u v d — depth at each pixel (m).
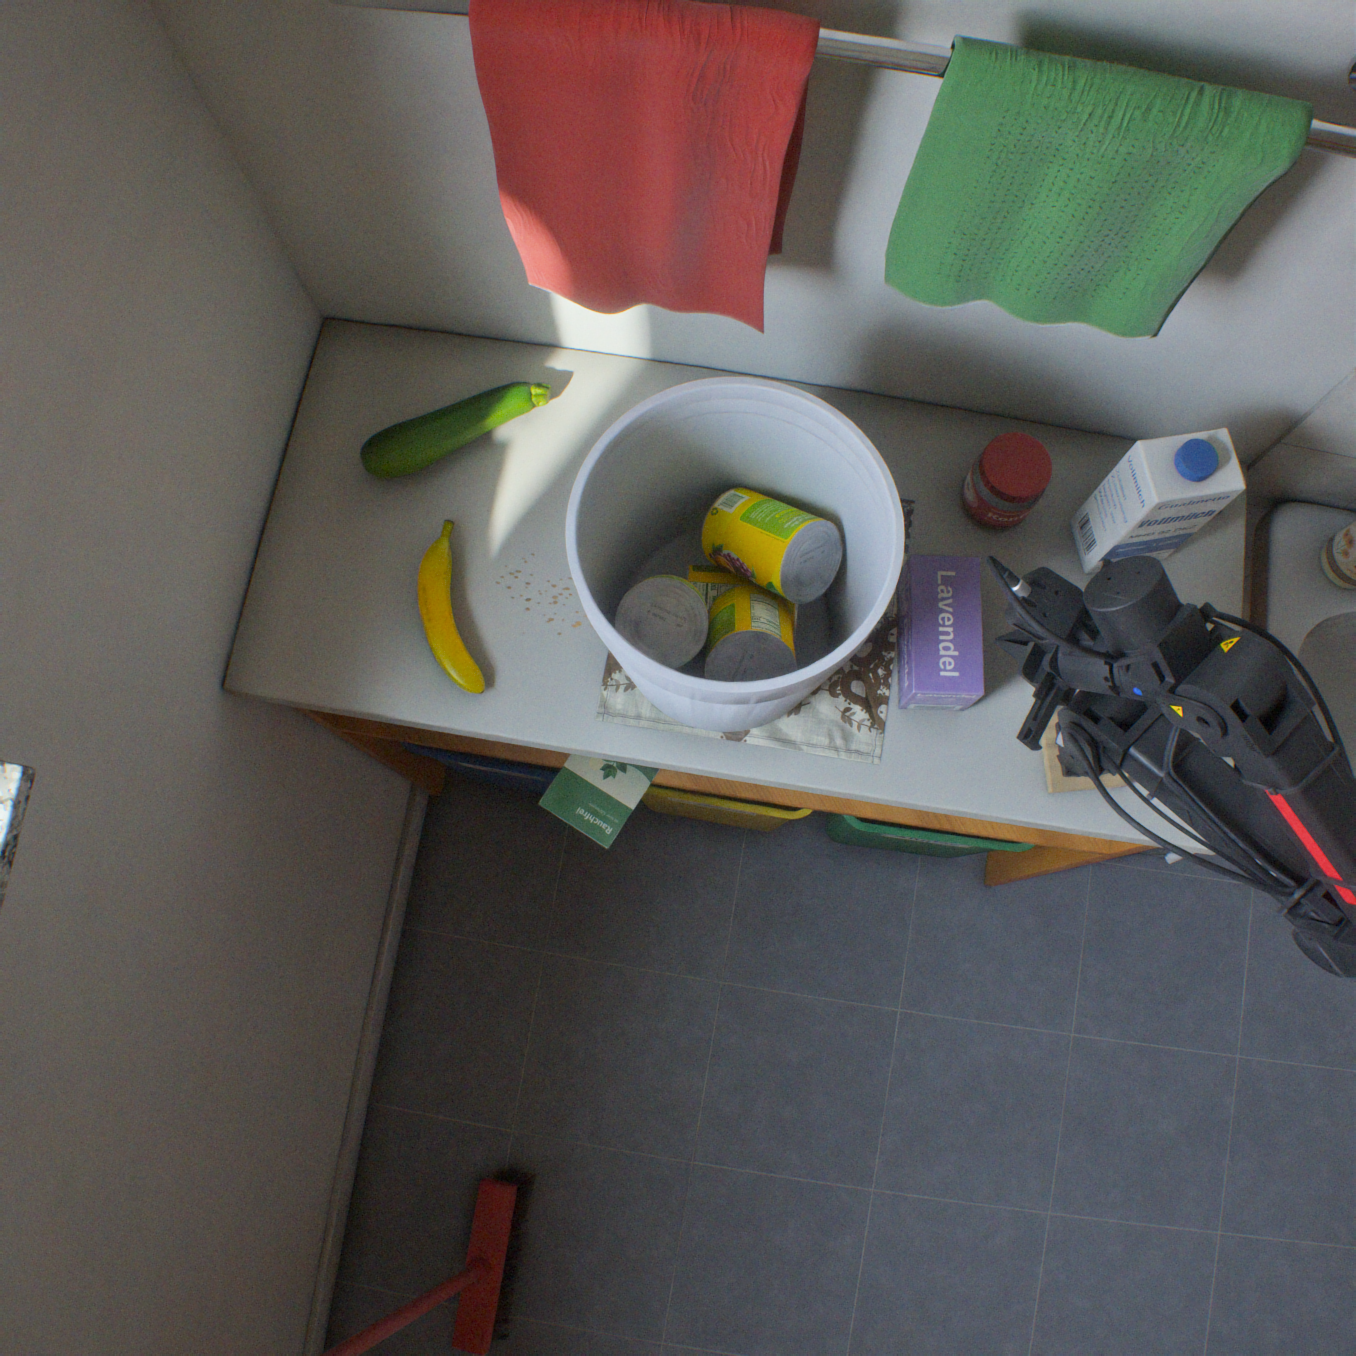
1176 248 0.743
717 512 1.026
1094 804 1.100
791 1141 1.873
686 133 0.722
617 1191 1.852
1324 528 1.218
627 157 0.770
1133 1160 1.866
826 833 1.988
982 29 0.698
